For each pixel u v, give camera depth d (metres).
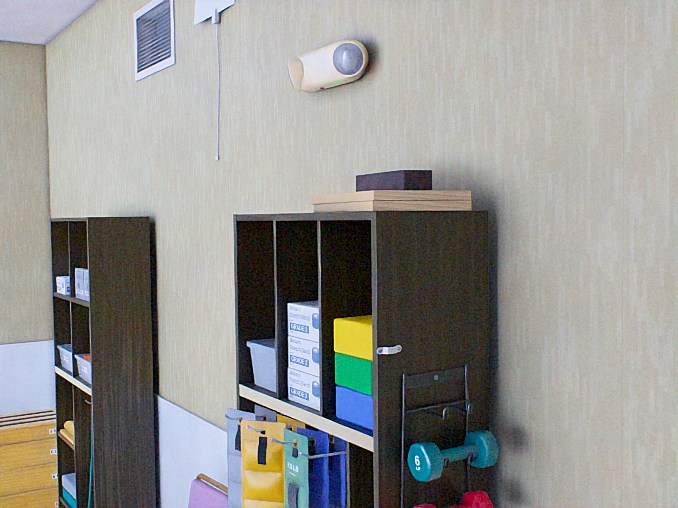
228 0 2.848
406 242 1.599
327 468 1.821
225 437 3.005
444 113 1.884
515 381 1.719
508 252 1.723
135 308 3.534
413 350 1.619
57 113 5.035
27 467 4.747
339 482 1.860
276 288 1.925
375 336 1.571
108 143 4.145
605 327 1.513
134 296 3.530
